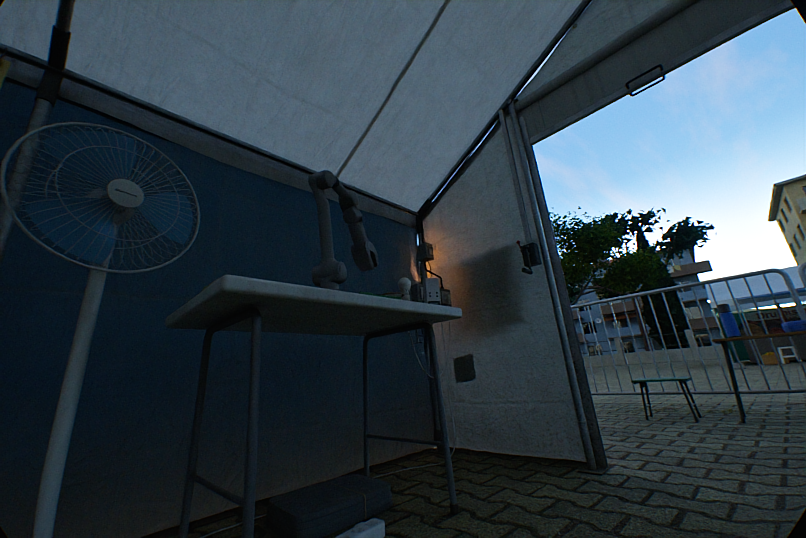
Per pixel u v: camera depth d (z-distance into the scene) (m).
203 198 1.550
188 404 1.310
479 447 1.955
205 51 1.383
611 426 2.455
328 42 1.516
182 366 1.325
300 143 1.825
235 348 1.476
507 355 1.938
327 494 1.223
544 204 1.903
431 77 1.854
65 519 1.002
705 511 1.040
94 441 1.105
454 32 1.733
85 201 0.808
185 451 1.258
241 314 0.954
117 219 0.928
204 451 1.289
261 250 1.690
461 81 1.960
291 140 1.794
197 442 1.086
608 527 0.988
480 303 2.107
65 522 1.000
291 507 1.124
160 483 1.178
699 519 0.994
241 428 1.411
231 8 1.314
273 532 1.126
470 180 2.360
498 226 2.140
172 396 1.268
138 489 1.129
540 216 1.887
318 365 1.743
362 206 2.236
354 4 1.452
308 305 0.982
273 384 1.553
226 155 1.656
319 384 1.715
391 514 1.197
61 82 1.241
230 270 1.560
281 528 1.097
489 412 1.935
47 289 1.112
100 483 1.077
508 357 1.932
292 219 1.865
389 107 1.880
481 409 1.978
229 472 1.324
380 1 1.480
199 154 1.595
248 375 1.487
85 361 0.789
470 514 1.151
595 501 1.182
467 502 1.252
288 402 1.571
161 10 1.254
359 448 1.782
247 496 0.747
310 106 1.692
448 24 1.691
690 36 1.542
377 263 1.491
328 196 2.053
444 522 1.101
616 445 1.921
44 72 1.204
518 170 2.082
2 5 1.070
